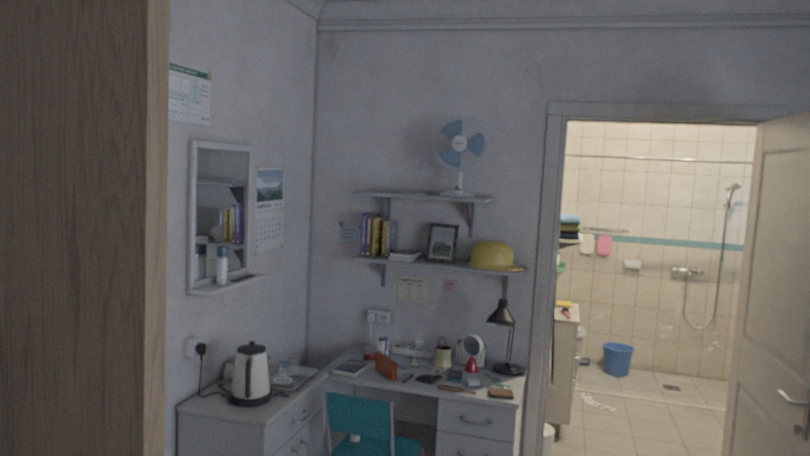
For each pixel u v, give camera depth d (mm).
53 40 785
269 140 2956
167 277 2269
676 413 4622
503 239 3213
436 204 3296
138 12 742
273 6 2894
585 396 4869
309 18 3288
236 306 2772
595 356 5753
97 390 808
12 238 833
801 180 2307
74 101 782
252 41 2732
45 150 803
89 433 819
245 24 2663
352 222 3435
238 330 2806
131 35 748
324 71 3407
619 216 5593
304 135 3340
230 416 2299
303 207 3399
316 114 3441
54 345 825
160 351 808
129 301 781
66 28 777
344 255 3464
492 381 2970
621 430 4253
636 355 5653
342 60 3373
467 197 3084
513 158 3165
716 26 2852
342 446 2832
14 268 836
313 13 3300
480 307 3276
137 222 767
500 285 3237
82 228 795
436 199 2987
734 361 2906
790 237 2369
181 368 2398
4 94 817
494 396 2747
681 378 5462
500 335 3259
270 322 3114
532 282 3191
